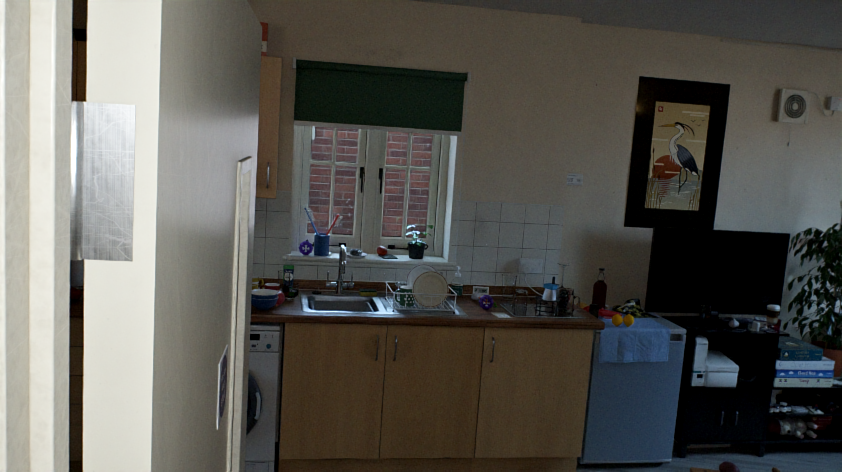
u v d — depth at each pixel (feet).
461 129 14.768
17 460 1.348
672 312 15.963
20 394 1.351
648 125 16.057
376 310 13.726
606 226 16.229
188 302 2.171
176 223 1.920
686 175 16.372
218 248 2.800
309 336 12.883
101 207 1.646
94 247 1.656
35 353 1.385
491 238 15.240
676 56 15.969
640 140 16.080
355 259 14.774
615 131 15.967
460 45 14.603
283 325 14.298
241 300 3.885
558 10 14.280
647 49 15.838
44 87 1.325
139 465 1.739
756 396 15.684
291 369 12.909
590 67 15.682
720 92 16.239
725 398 15.564
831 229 17.176
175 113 1.832
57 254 1.390
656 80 15.958
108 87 1.619
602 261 16.325
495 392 13.598
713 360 15.741
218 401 3.006
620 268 16.419
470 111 14.815
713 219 16.627
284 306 13.272
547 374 13.722
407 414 13.378
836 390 16.765
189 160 2.067
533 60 14.888
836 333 16.390
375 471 13.596
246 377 4.398
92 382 1.700
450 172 15.259
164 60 1.672
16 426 1.336
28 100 1.326
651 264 15.735
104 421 1.715
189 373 2.253
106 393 1.707
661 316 16.746
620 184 16.151
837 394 16.729
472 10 14.549
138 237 1.669
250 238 4.201
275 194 13.363
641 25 15.346
